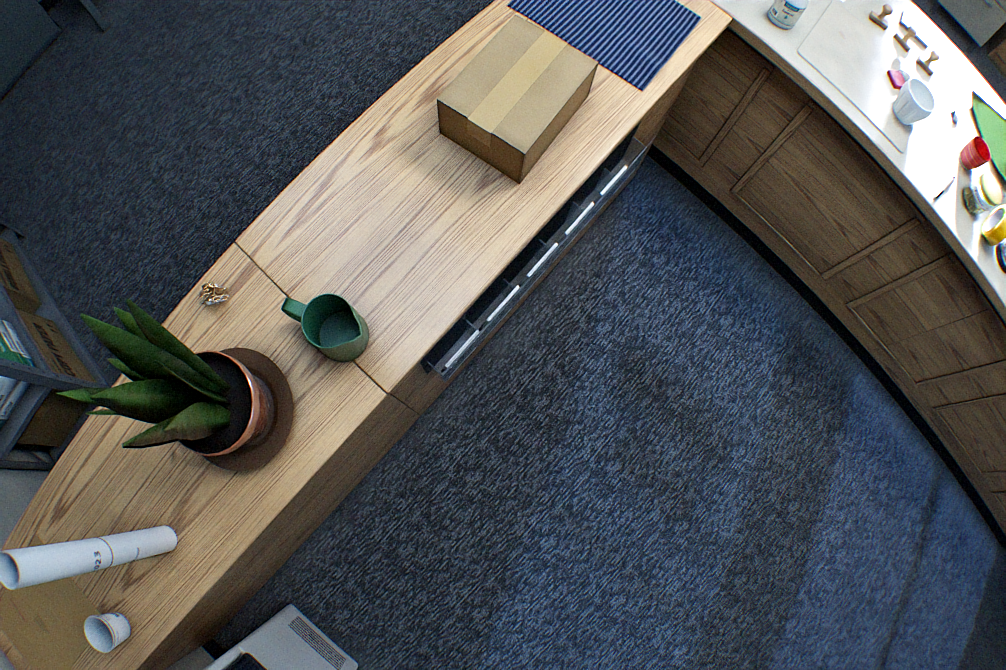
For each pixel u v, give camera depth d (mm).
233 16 2319
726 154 1763
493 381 1979
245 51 2272
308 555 1864
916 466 1873
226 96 2225
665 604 1811
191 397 793
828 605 1777
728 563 1834
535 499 1898
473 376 1983
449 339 1302
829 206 1541
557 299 2033
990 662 1625
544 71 1008
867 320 1757
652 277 2045
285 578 1847
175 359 718
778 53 1163
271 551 1441
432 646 1797
